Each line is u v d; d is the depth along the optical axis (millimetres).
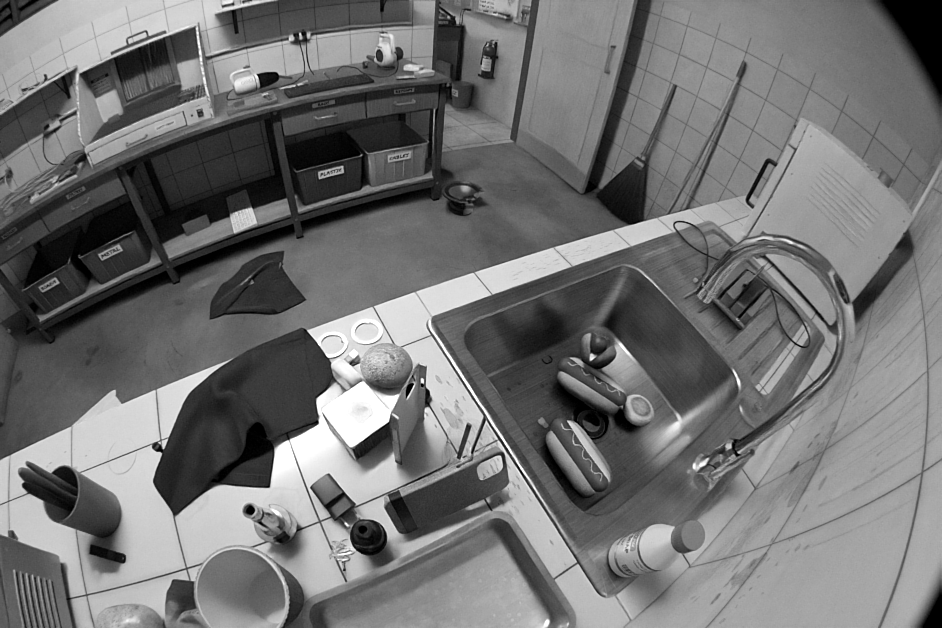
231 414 489
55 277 1355
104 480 422
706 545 409
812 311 731
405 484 470
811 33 726
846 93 741
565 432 657
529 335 766
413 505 406
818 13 617
